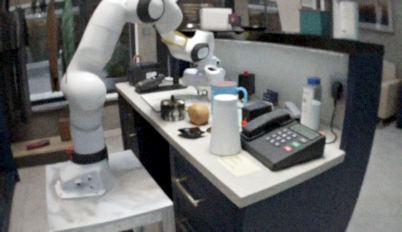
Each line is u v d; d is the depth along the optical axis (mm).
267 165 652
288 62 1064
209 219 734
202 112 948
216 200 692
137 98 1364
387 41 3013
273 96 1096
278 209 616
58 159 2364
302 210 671
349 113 673
